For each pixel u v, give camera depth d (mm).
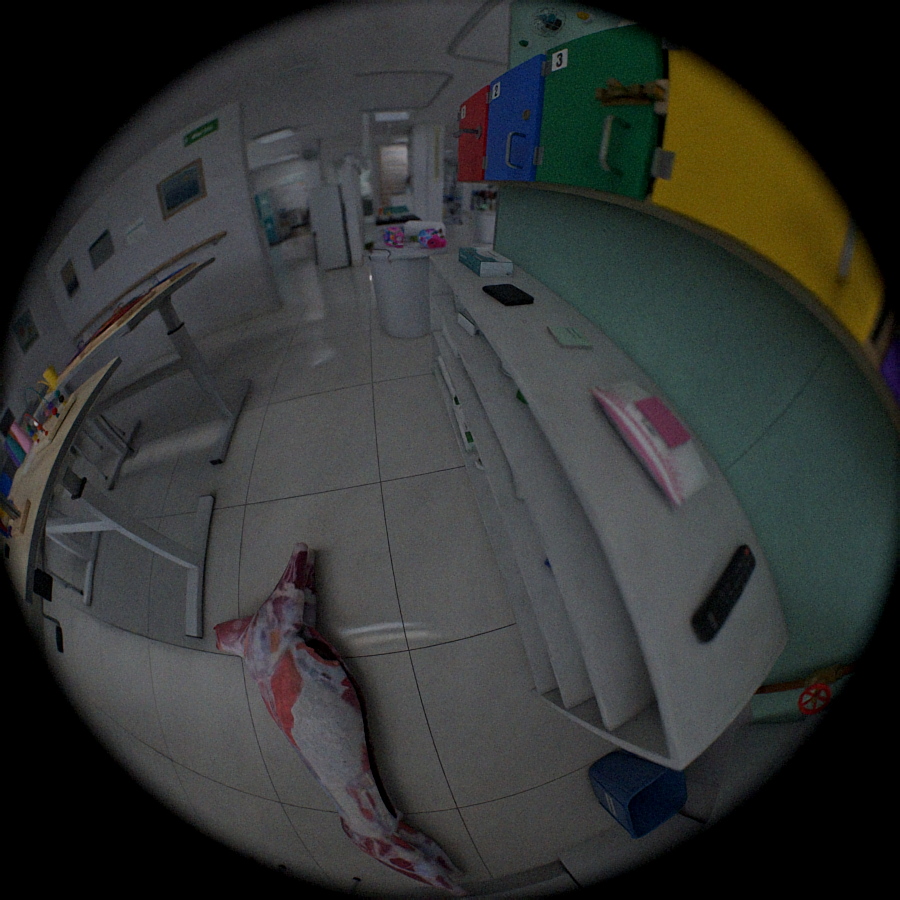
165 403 1272
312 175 3263
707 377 319
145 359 1639
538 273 740
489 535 793
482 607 734
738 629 163
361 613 705
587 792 289
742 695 101
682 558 236
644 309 415
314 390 1304
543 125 241
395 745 451
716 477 306
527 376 420
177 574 661
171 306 612
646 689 255
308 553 769
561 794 304
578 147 216
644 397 338
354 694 468
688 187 120
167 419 1174
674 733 108
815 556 117
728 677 128
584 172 238
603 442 341
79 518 290
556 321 558
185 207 866
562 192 481
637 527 265
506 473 723
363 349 1535
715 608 178
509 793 334
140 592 551
